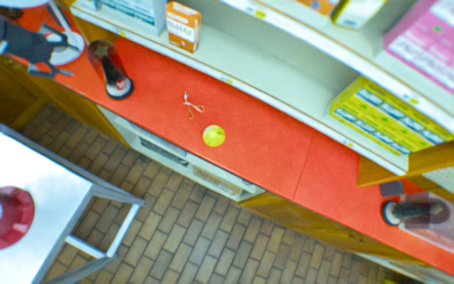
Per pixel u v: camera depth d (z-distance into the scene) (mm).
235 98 770
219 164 660
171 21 447
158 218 1348
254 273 1331
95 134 1468
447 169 620
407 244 685
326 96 563
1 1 423
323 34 315
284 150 728
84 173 1224
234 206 1490
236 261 1341
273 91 526
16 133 1211
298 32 331
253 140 717
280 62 576
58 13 579
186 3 534
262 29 518
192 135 678
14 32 339
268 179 674
